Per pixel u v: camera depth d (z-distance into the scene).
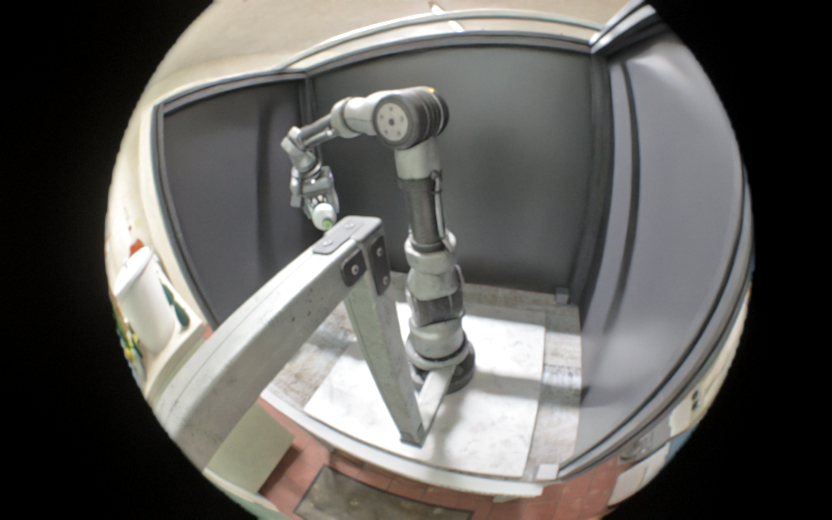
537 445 0.389
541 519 0.501
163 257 1.237
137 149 0.846
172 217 0.362
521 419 0.442
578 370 0.537
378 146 0.763
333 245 0.160
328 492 0.714
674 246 0.219
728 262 0.077
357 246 0.169
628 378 0.270
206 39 0.860
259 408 0.732
